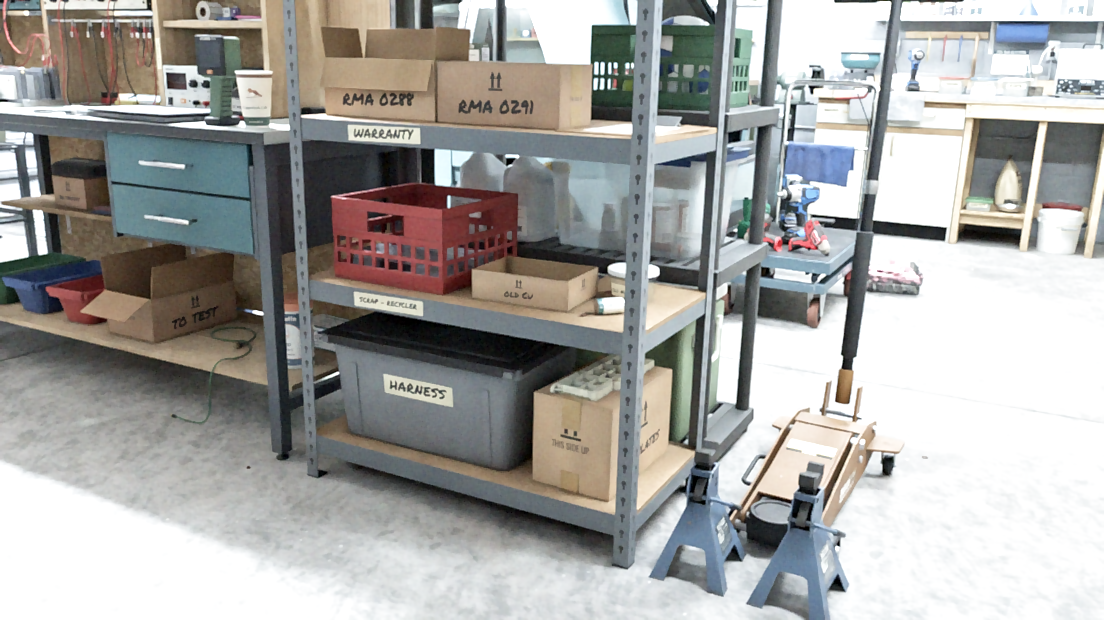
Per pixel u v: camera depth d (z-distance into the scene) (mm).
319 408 2891
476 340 2257
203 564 2004
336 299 2252
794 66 6558
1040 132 5403
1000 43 5923
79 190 3270
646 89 1754
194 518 2198
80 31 3131
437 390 2215
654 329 1963
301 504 2278
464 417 2202
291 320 2644
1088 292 4609
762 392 3118
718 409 2766
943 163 5687
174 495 2309
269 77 2307
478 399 2165
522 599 1902
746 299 2676
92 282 3201
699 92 2353
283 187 2420
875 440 2508
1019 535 2207
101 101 3180
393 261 2264
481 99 2022
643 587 1955
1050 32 5781
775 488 2186
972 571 2045
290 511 2242
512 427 2167
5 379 3078
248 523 2181
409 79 2082
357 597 1895
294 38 2128
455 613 1849
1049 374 3367
